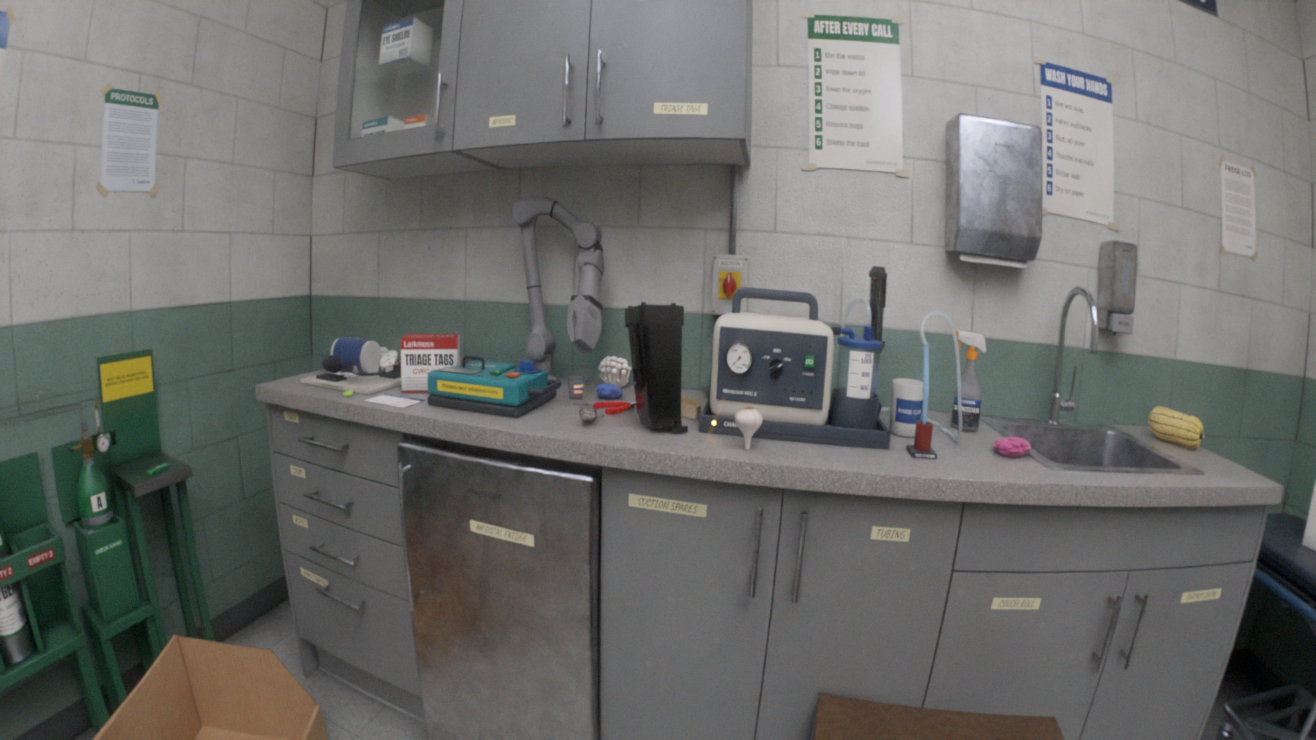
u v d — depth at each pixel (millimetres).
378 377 1529
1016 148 1255
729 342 1194
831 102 1495
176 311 1397
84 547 943
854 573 1041
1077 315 1361
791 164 1551
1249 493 730
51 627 837
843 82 1479
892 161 1469
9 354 784
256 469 1789
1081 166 1304
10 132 714
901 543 1011
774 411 1190
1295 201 1019
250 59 1574
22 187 782
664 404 1190
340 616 1430
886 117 1459
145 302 1267
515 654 1219
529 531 1168
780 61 1522
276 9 1646
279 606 1868
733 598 1110
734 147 1356
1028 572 947
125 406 1188
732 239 1586
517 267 1800
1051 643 937
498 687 1247
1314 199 971
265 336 1824
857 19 1443
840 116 1494
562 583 1162
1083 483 869
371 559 1360
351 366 1507
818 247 1557
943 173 1437
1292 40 926
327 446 1304
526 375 1390
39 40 743
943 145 1426
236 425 1688
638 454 1086
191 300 1458
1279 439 1126
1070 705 931
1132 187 1260
